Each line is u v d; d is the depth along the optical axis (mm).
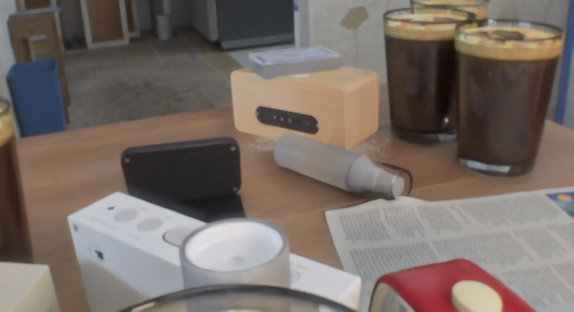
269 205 488
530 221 438
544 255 394
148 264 284
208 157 467
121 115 3183
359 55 2236
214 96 3432
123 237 294
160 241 289
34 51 4998
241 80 630
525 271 377
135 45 5061
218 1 4420
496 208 461
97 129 694
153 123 703
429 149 584
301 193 506
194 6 4973
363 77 585
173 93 3536
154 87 3693
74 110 3325
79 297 377
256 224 190
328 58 608
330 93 563
